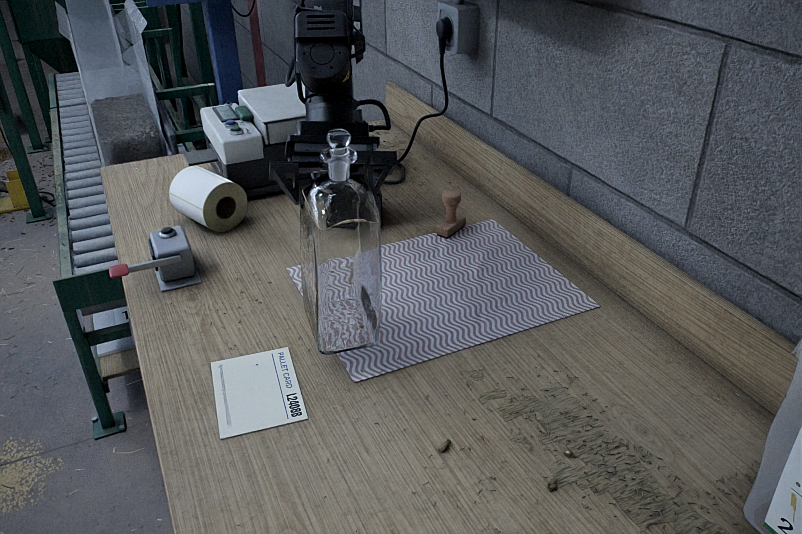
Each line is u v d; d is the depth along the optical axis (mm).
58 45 3773
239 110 1297
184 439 771
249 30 2989
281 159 1270
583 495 698
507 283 1032
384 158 787
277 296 1012
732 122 806
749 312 848
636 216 996
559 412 798
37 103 4561
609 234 985
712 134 837
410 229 1182
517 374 858
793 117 733
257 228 1192
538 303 986
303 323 955
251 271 1073
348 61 750
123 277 1065
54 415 2056
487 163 1259
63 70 3919
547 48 1095
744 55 770
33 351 2318
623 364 872
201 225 1204
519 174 1168
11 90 4813
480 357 887
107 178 1380
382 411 805
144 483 1833
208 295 1017
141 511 1756
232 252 1123
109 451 1931
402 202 1271
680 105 872
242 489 710
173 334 937
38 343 2355
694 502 689
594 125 1034
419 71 1540
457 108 1417
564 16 1039
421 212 1236
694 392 826
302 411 805
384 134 1568
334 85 763
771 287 810
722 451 746
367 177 804
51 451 1933
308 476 724
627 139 975
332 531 666
